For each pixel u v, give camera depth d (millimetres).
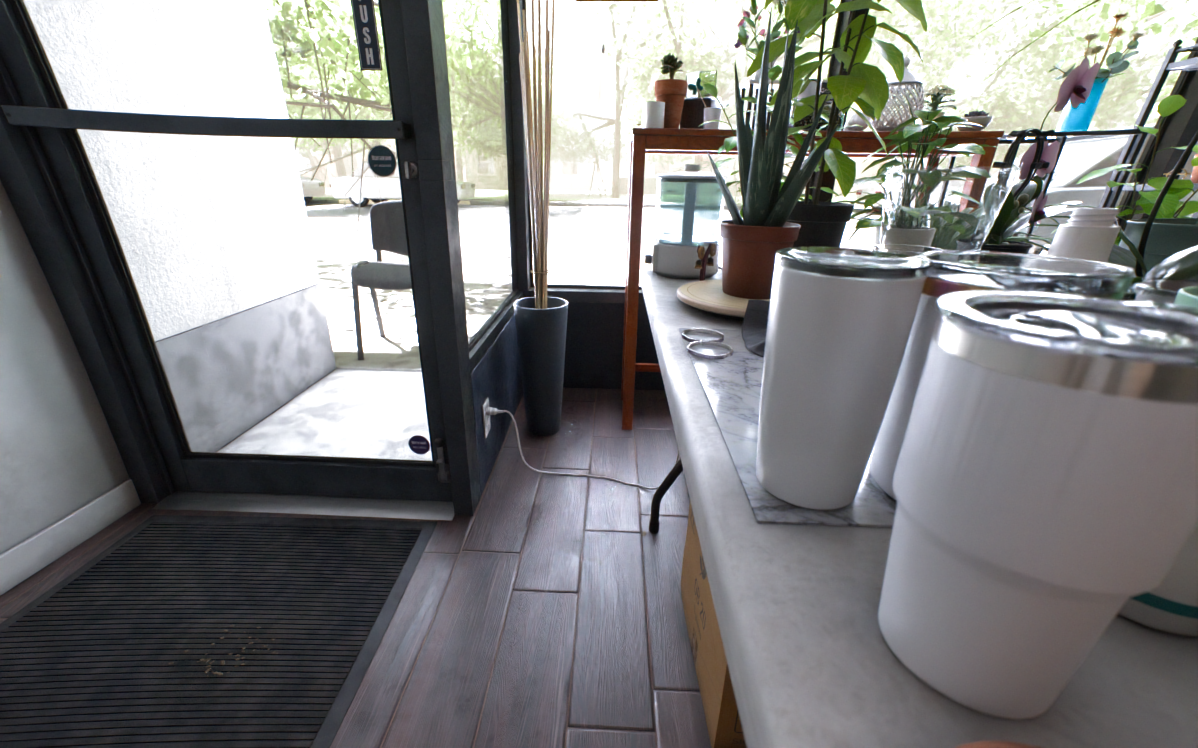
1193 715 228
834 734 211
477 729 921
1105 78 1591
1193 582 251
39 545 1277
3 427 1207
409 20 1035
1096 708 227
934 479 204
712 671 895
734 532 329
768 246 797
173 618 1134
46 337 1281
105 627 1115
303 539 1376
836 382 306
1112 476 165
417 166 1181
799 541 322
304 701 957
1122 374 155
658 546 1385
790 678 233
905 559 229
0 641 1093
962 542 197
